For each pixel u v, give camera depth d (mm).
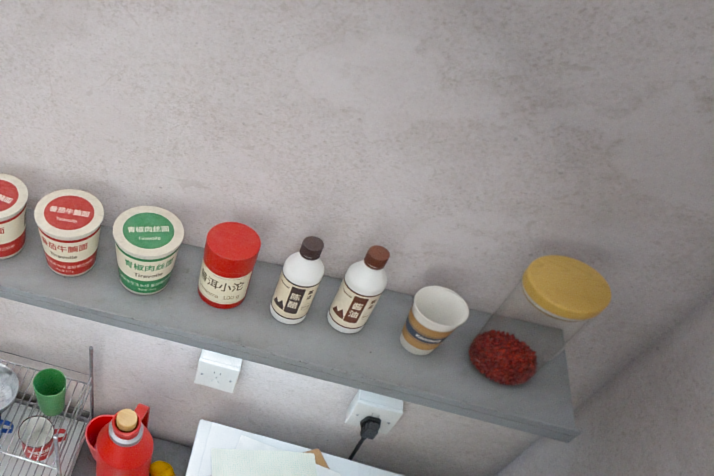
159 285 1029
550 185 834
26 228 1138
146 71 887
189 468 1325
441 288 941
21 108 1003
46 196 1029
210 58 844
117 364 1481
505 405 925
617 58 701
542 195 848
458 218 913
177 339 1007
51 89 958
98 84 927
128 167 1027
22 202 1022
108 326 1377
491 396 934
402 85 794
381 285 916
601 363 1036
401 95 804
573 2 674
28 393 1727
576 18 684
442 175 870
